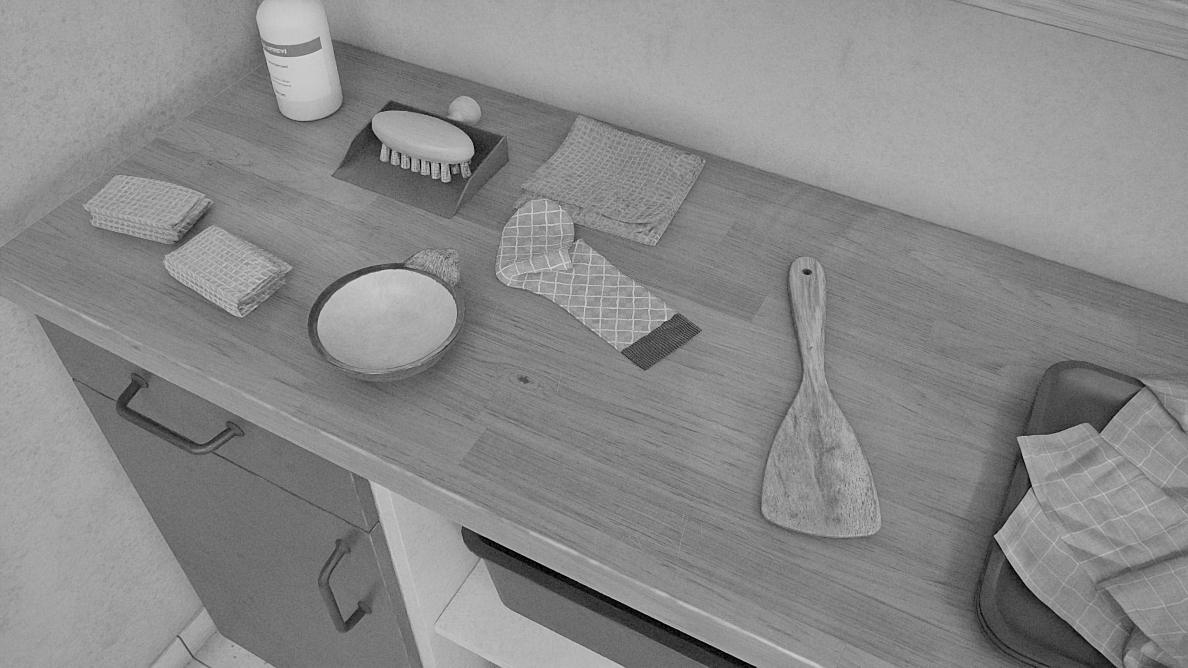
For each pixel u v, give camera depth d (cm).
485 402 79.8
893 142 92.9
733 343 84.6
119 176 96.7
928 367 82.7
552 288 88.8
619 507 72.8
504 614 111.1
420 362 76.3
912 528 71.5
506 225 95.1
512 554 112.8
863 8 85.6
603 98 106.5
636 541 70.7
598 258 91.8
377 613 107.1
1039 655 61.1
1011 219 92.0
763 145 100.4
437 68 115.6
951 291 89.3
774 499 72.0
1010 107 84.9
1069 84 81.1
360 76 114.4
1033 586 65.5
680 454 76.2
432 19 110.9
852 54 89.0
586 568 70.6
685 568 69.2
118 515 132.4
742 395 80.4
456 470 75.0
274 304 87.6
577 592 96.6
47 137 102.7
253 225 95.3
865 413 79.2
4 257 92.0
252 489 100.9
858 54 88.7
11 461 112.9
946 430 78.0
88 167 108.8
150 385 96.0
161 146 104.6
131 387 95.2
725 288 89.4
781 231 95.1
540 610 106.0
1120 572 66.6
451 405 79.5
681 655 92.2
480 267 91.2
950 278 90.5
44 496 119.3
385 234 94.4
